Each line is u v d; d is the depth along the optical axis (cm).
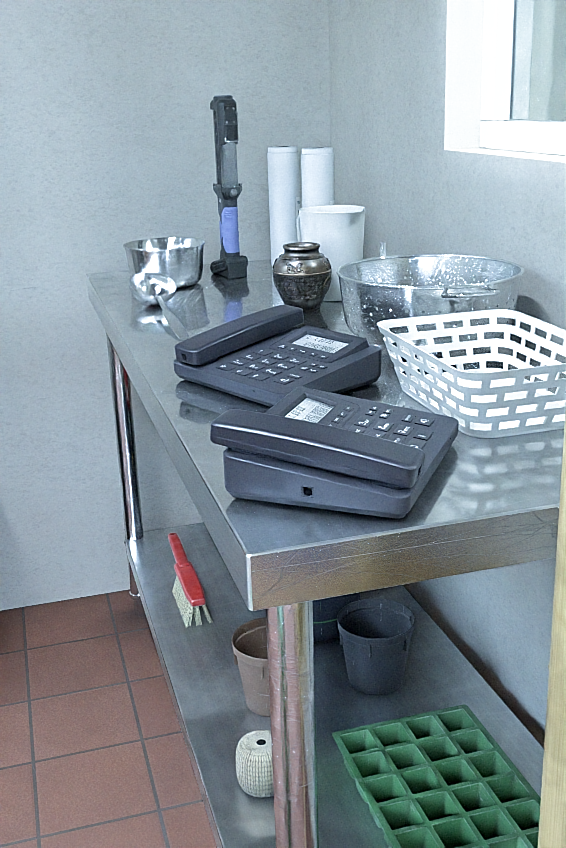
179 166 212.0
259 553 78.1
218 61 207.8
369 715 155.2
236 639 158.4
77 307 214.8
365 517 83.8
